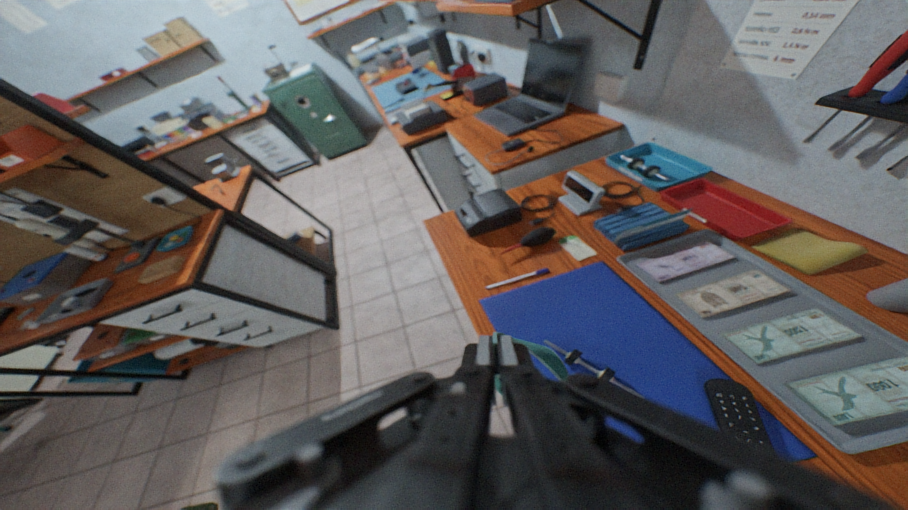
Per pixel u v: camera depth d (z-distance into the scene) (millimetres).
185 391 1615
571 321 533
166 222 1222
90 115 2687
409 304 1565
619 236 581
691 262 535
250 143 2844
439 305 1504
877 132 411
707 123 624
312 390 1388
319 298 1628
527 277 627
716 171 664
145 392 1700
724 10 494
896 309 403
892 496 309
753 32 474
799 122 483
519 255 674
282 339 1540
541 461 51
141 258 1084
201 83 2684
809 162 500
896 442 325
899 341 380
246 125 2689
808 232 509
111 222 1156
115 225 1169
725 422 371
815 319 424
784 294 463
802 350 406
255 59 2629
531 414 65
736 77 530
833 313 428
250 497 55
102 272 1134
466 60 1777
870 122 412
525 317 565
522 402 70
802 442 352
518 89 1301
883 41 366
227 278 1112
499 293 621
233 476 56
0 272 1233
